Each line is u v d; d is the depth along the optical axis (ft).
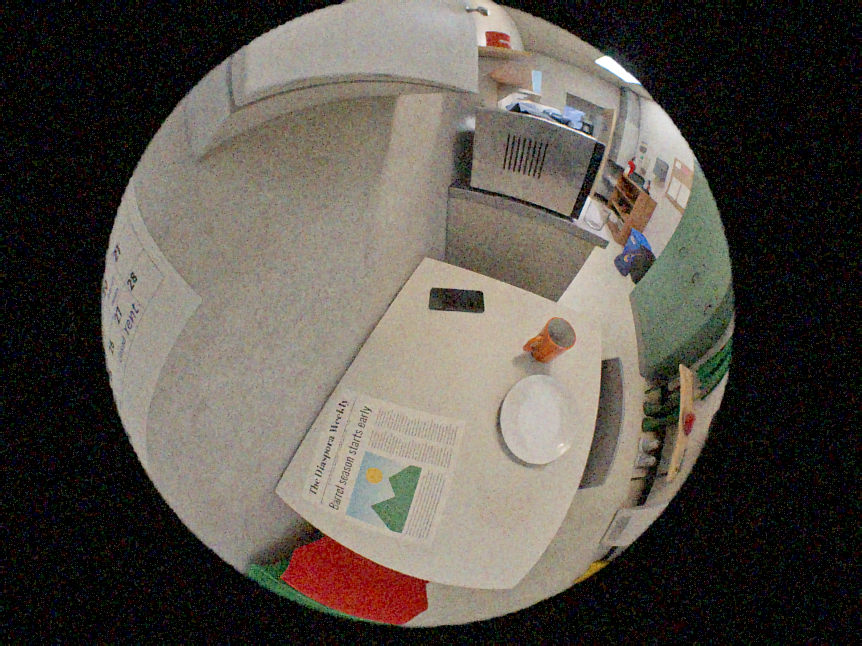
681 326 1.950
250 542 0.513
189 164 0.218
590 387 1.246
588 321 1.593
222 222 0.430
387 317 1.742
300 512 0.831
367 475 1.038
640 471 1.749
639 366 3.298
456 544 0.727
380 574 0.850
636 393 2.969
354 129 0.722
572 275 2.116
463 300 1.768
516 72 1.184
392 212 1.347
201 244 0.386
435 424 1.228
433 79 0.356
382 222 1.290
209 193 0.340
